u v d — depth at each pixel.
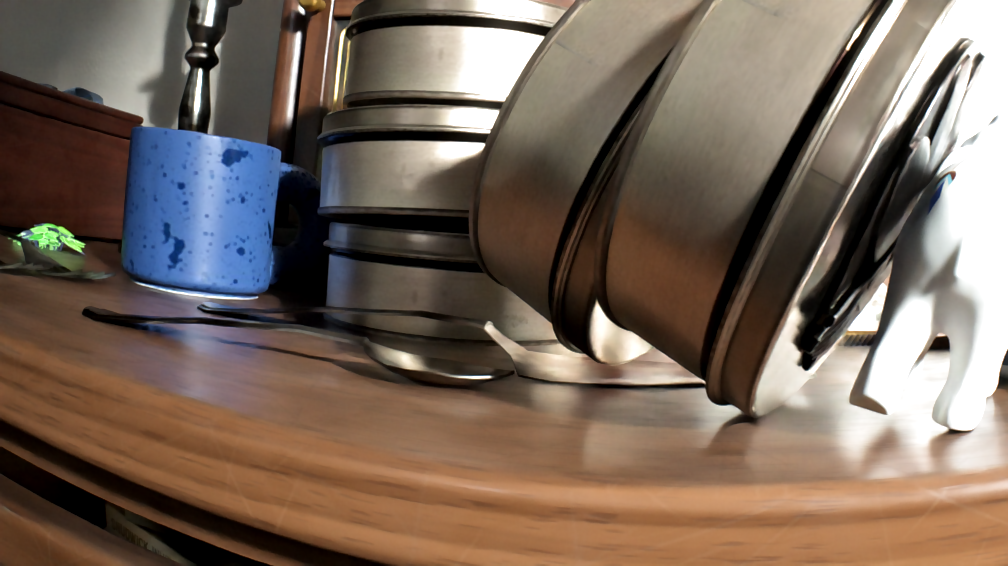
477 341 0.308
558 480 0.130
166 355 0.199
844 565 0.109
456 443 0.150
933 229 0.150
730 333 0.148
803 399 0.196
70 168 0.577
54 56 0.825
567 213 0.198
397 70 0.352
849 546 0.110
